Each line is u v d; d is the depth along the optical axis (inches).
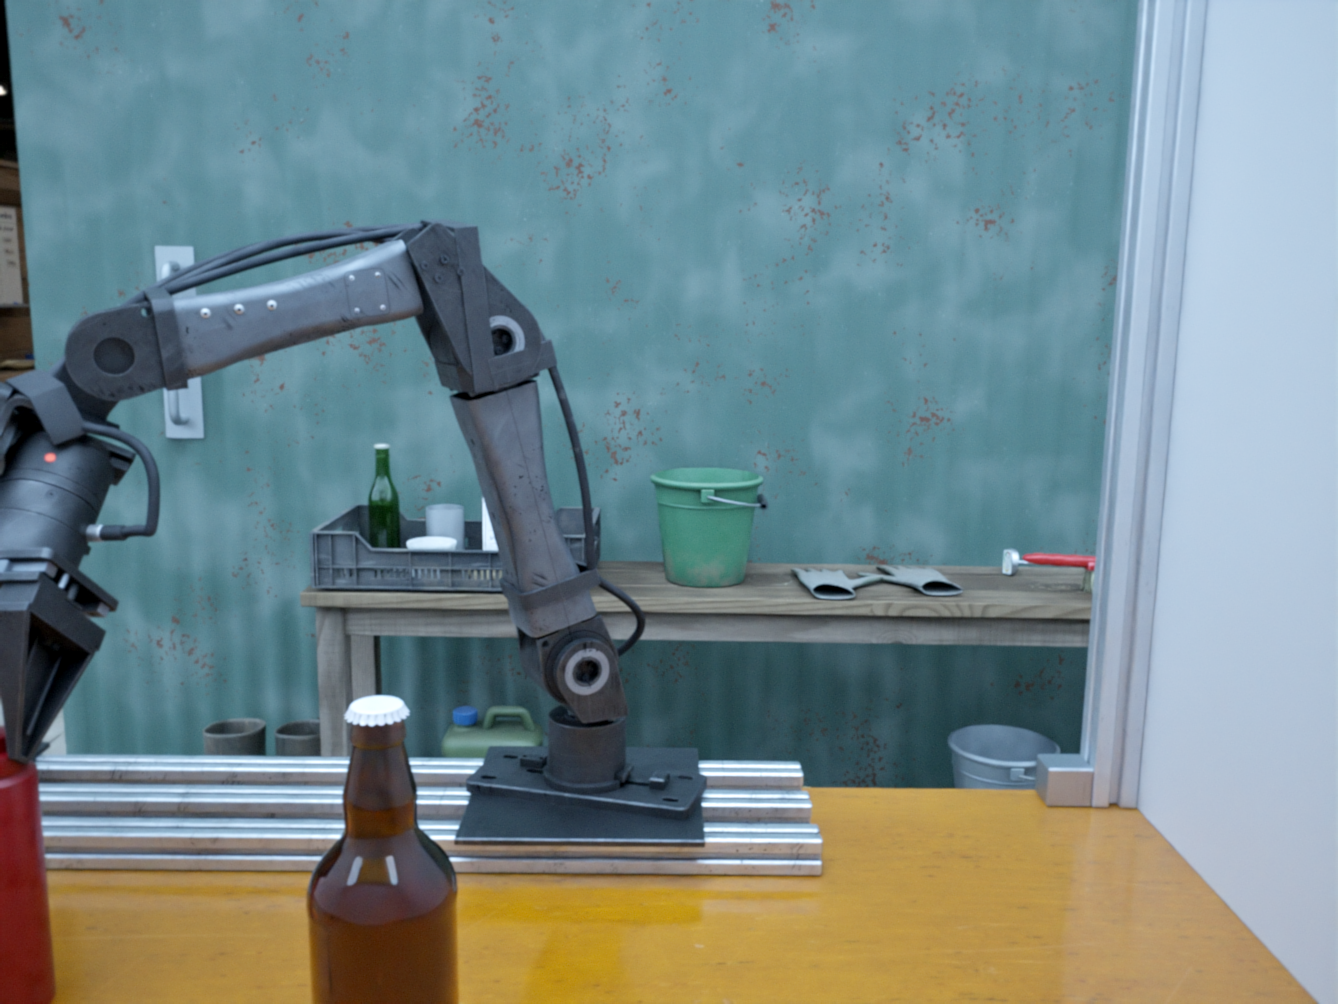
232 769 41.18
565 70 96.00
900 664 103.98
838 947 32.58
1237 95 35.07
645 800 37.49
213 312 30.85
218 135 96.79
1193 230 37.87
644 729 105.55
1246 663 34.15
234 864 36.31
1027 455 101.01
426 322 35.71
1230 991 30.74
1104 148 96.18
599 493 101.97
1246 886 34.00
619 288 98.58
